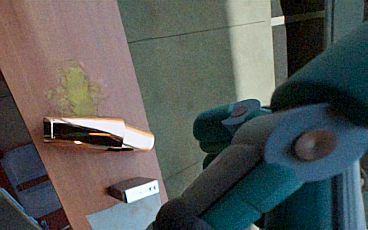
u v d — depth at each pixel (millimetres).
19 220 1204
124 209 488
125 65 438
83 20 383
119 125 355
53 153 391
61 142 338
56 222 1487
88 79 404
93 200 446
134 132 384
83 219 441
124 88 444
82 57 392
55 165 396
